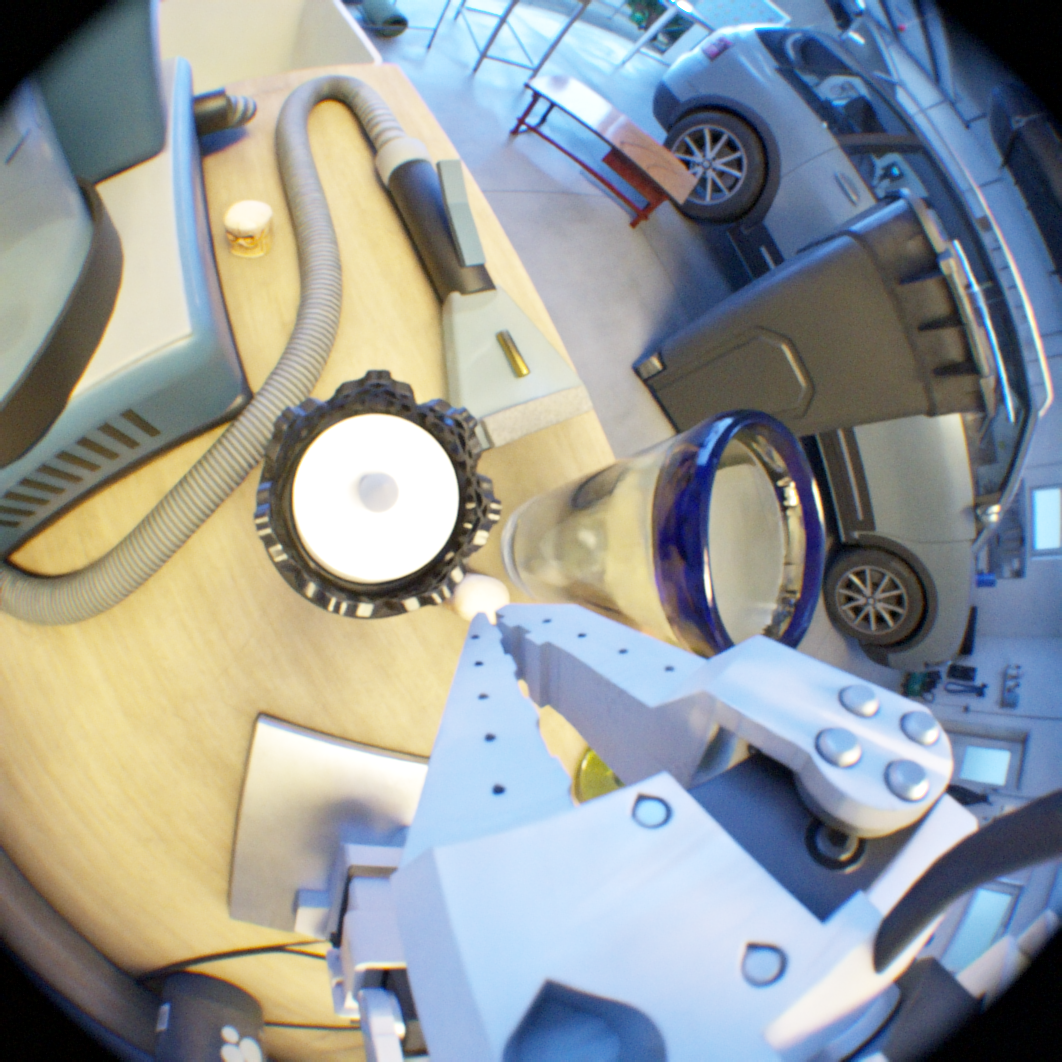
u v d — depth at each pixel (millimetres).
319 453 74
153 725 141
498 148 1291
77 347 70
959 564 1260
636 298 1532
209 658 162
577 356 1362
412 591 88
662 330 1583
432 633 217
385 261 215
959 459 1136
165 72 64
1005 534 2624
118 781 122
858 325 753
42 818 81
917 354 659
